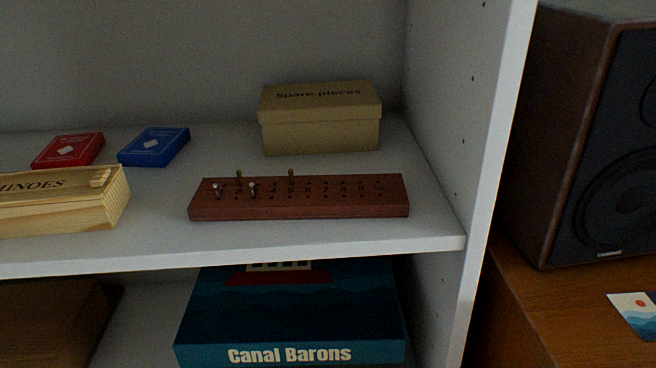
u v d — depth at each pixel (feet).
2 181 1.524
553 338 1.341
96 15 1.991
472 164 1.308
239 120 2.297
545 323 1.391
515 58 1.071
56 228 1.461
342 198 1.498
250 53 2.121
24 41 2.034
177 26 2.036
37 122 2.251
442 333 1.753
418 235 1.397
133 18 2.006
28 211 1.414
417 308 2.193
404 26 2.092
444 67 1.524
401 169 1.776
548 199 1.463
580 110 1.264
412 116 2.055
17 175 1.559
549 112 1.406
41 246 1.421
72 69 2.116
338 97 1.895
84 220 1.456
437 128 1.654
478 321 1.904
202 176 1.787
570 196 1.392
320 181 1.603
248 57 2.131
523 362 1.492
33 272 1.372
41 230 1.458
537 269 1.606
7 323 2.231
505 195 1.739
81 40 2.046
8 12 1.964
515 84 1.108
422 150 1.903
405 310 2.518
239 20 2.036
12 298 2.385
